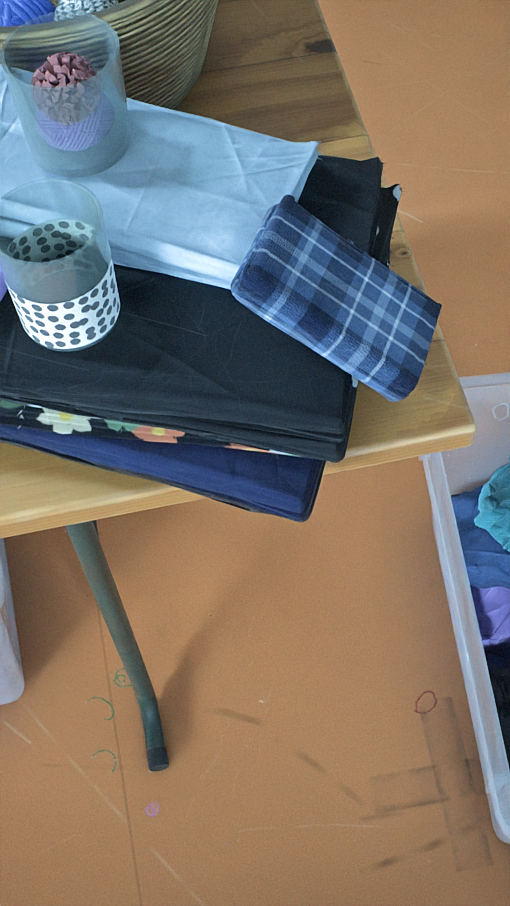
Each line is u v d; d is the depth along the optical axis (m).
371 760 1.379
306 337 0.618
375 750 1.386
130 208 0.669
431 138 1.950
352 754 1.384
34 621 1.492
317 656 1.453
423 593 1.496
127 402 0.645
